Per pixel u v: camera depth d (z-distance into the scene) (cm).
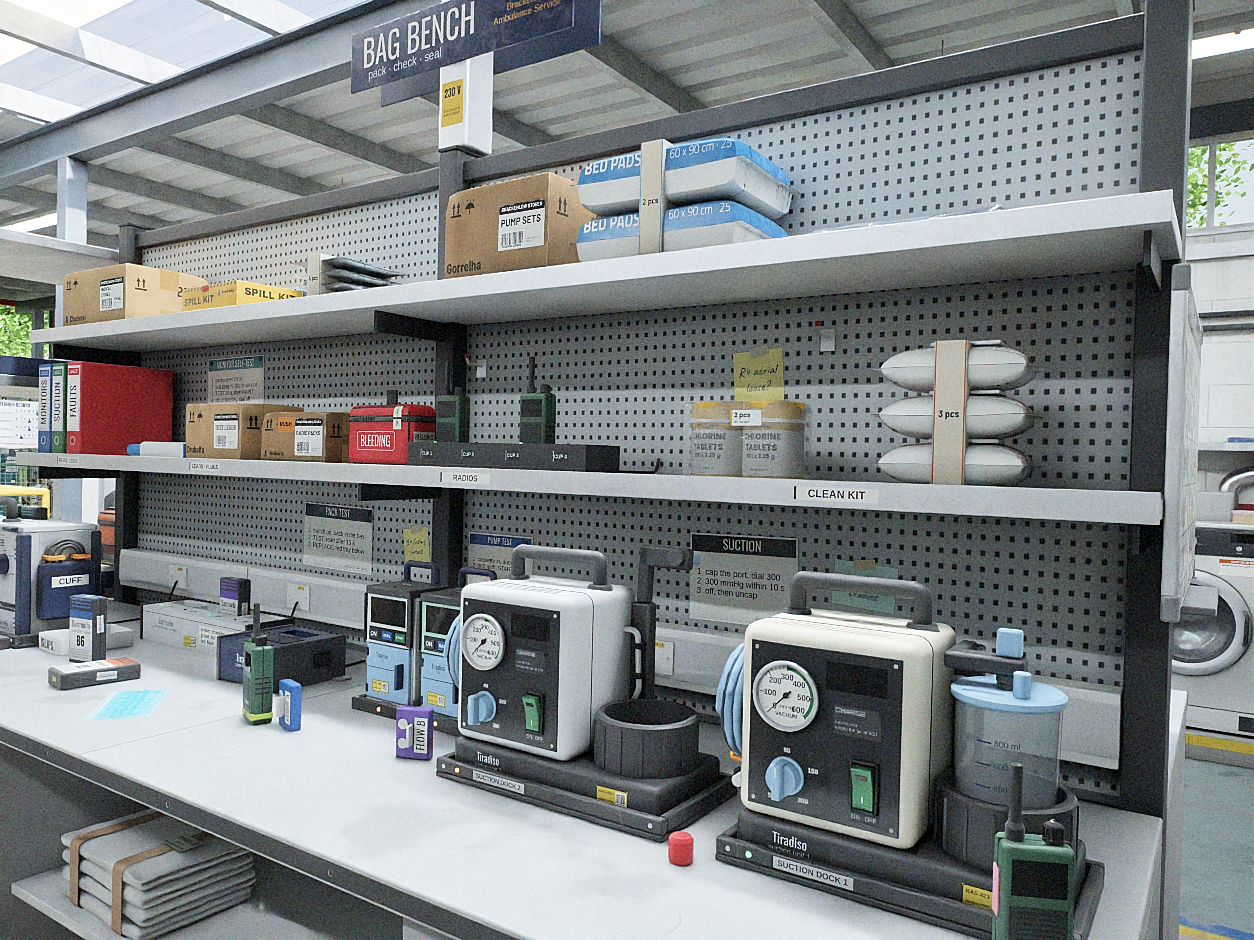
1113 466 122.4
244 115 536.0
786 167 148.8
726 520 154.9
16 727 140.8
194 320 196.9
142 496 258.1
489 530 184.9
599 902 89.9
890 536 139.2
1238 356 475.6
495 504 184.0
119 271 218.8
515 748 119.0
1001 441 116.2
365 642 205.7
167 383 241.5
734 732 102.5
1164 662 115.6
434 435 171.2
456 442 164.1
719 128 153.5
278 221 223.0
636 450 165.1
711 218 130.1
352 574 208.2
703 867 98.1
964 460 113.3
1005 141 130.1
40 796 173.4
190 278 230.9
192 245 244.3
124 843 160.1
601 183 140.3
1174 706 170.1
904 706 90.1
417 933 96.2
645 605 123.4
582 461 142.6
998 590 130.5
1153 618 116.3
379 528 203.1
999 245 109.8
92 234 895.3
